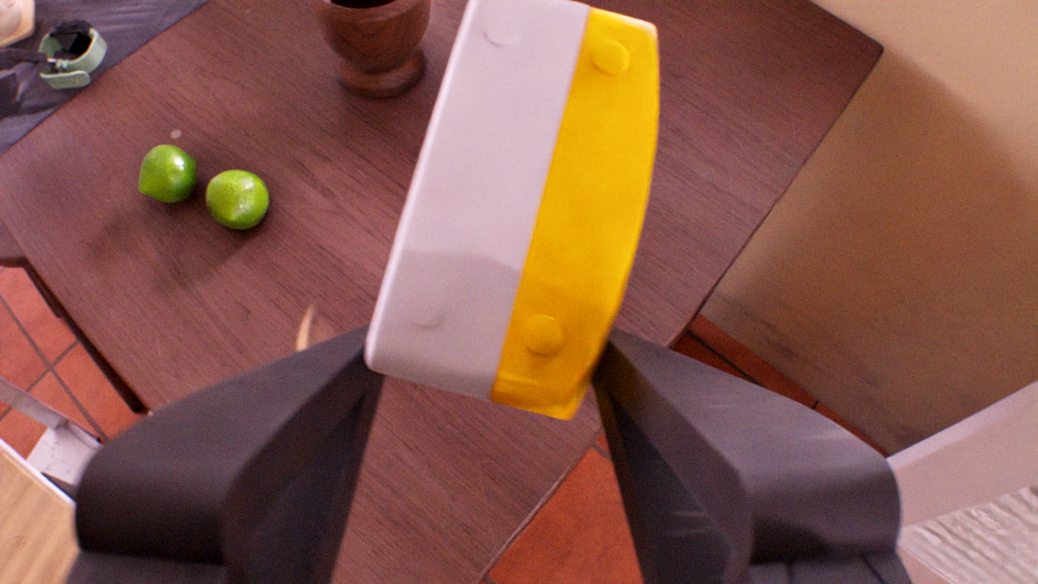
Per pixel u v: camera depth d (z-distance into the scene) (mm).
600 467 1213
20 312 1283
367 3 586
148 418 83
